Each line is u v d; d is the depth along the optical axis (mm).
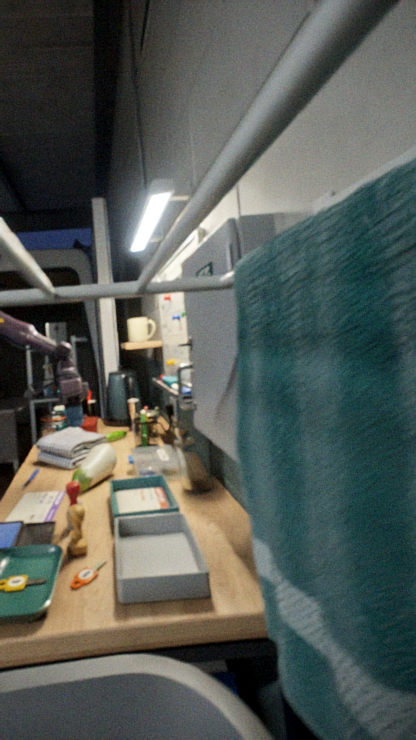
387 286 160
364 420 169
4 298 361
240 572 515
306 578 236
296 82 72
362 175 344
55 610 470
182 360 1070
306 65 69
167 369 1313
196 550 534
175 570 521
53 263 2960
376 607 173
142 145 1555
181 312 945
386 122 315
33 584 518
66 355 914
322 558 204
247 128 92
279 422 248
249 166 106
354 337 170
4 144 2981
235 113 609
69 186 3875
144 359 2048
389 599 170
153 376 1761
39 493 843
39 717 298
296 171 447
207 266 577
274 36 478
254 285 265
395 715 170
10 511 765
